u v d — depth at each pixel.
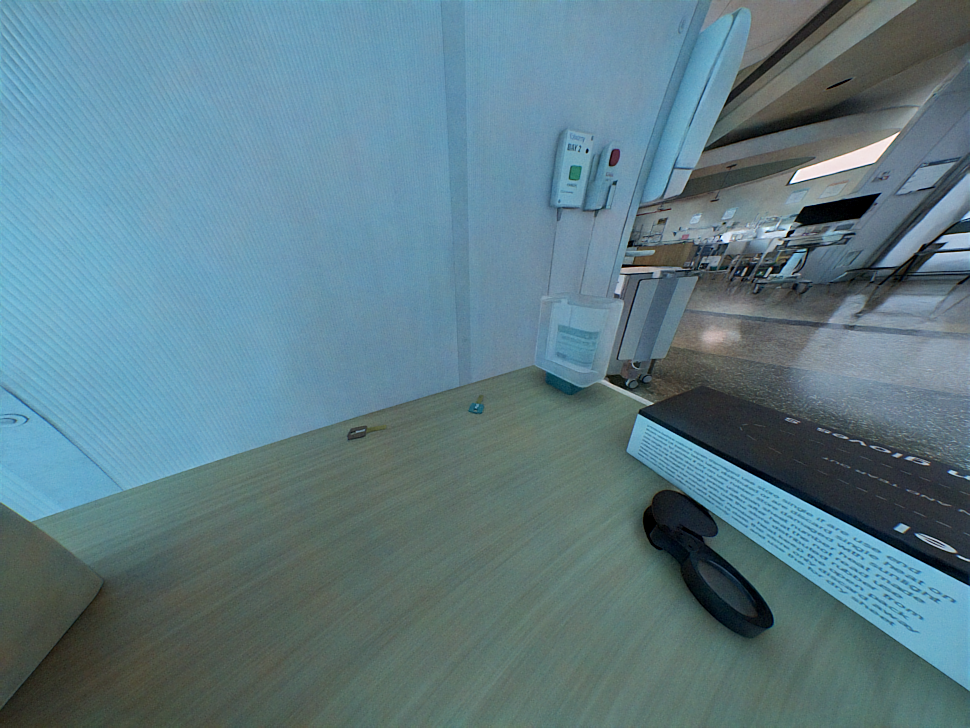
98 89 0.299
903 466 0.232
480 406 0.398
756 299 4.542
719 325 3.294
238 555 0.225
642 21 0.539
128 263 0.334
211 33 0.313
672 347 2.648
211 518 0.256
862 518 0.190
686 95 0.627
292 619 0.188
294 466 0.302
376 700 0.159
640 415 0.285
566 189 0.560
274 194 0.362
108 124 0.305
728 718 0.161
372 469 0.292
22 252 0.312
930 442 1.503
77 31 0.291
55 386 0.350
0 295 0.317
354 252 0.425
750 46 4.181
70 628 0.207
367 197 0.408
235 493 0.277
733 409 0.287
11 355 0.333
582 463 0.295
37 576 0.193
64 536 0.263
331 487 0.273
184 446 0.420
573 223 0.634
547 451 0.312
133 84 0.304
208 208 0.342
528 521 0.235
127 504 0.281
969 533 0.191
